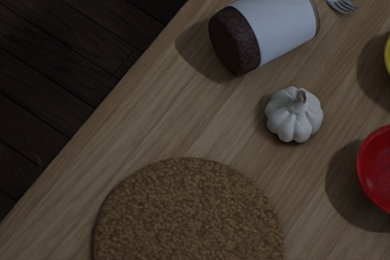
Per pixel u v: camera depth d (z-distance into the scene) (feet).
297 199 3.430
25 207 3.380
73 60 6.944
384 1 3.819
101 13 7.130
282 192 3.440
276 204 3.418
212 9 3.773
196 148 3.505
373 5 3.808
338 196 3.440
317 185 3.456
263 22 3.478
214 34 3.586
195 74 3.641
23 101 6.783
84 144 3.496
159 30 7.082
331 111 3.592
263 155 3.502
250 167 3.479
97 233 3.312
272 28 3.487
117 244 3.297
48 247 3.318
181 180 3.410
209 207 3.369
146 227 3.328
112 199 3.369
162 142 3.510
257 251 3.303
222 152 3.501
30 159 6.587
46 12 7.117
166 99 3.590
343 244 3.361
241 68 3.515
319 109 3.507
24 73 6.882
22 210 3.375
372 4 3.810
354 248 3.355
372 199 3.287
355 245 3.360
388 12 3.796
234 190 3.400
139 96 3.591
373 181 3.434
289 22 3.511
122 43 7.021
